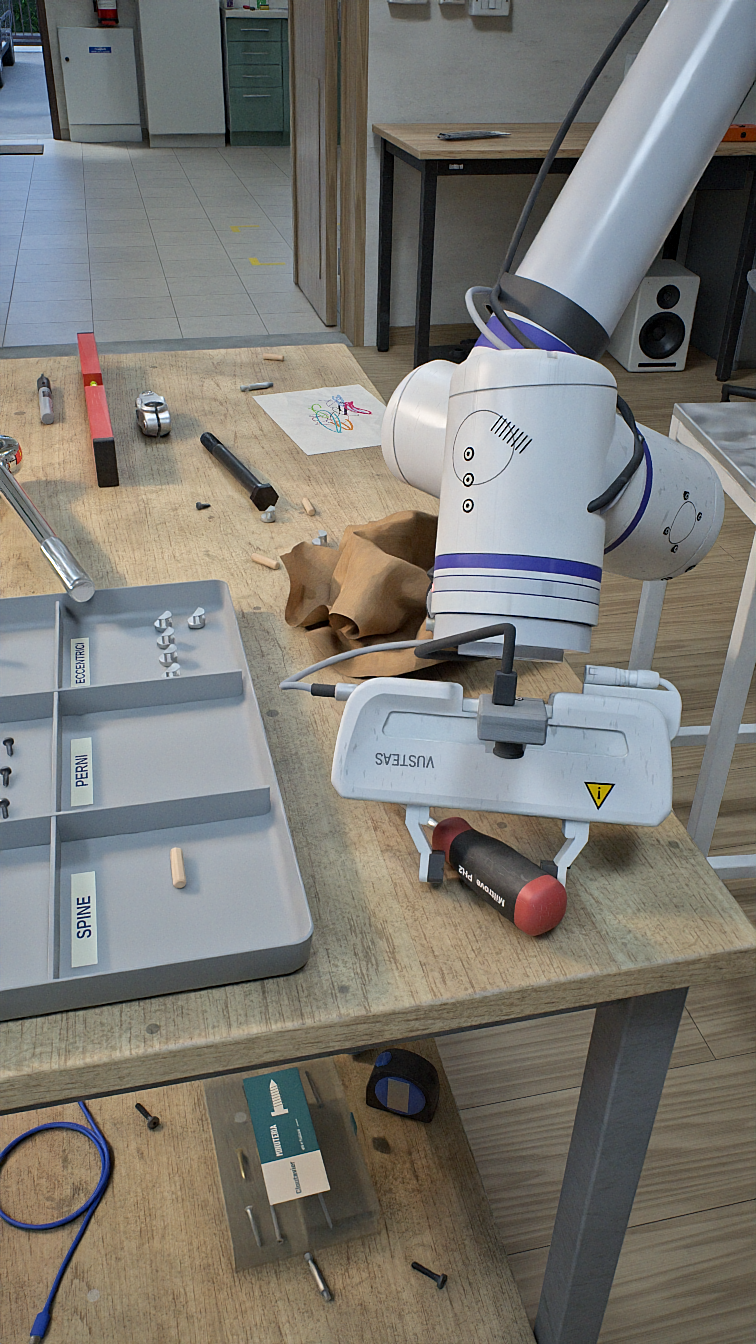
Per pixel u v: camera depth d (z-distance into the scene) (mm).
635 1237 1257
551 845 702
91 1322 957
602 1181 783
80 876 664
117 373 1472
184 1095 1149
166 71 7968
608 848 701
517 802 641
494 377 618
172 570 1005
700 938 637
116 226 5851
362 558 880
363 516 1111
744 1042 1489
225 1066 583
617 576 2617
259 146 8374
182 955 614
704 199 4032
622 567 733
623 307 808
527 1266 1226
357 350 4086
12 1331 949
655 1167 1331
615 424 654
